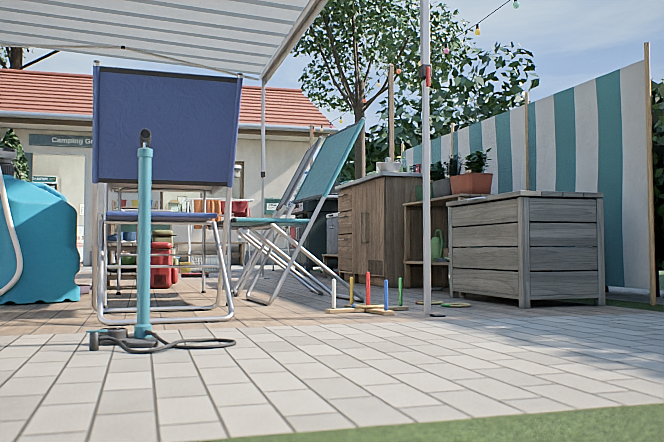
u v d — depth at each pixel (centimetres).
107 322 242.1
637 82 343.2
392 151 666.0
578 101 390.3
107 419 108.2
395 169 508.1
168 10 494.4
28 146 1198.4
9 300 338.1
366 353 177.2
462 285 372.9
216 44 570.3
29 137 1197.7
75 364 160.9
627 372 148.9
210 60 616.8
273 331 226.0
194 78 259.3
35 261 345.5
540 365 158.1
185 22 517.5
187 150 271.0
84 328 236.0
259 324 247.7
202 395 126.0
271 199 1305.3
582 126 387.2
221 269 280.1
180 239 1266.2
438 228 501.7
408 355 173.6
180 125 265.8
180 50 590.3
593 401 120.4
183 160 272.3
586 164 383.1
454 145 543.6
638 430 100.9
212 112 267.4
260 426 103.7
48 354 176.6
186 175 275.5
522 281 314.1
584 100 384.8
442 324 246.4
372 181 514.9
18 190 347.6
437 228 501.5
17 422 106.4
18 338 209.2
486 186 408.3
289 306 327.7
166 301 362.0
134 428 102.6
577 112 391.5
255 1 469.7
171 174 273.4
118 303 348.8
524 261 314.6
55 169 1525.9
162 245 484.0
